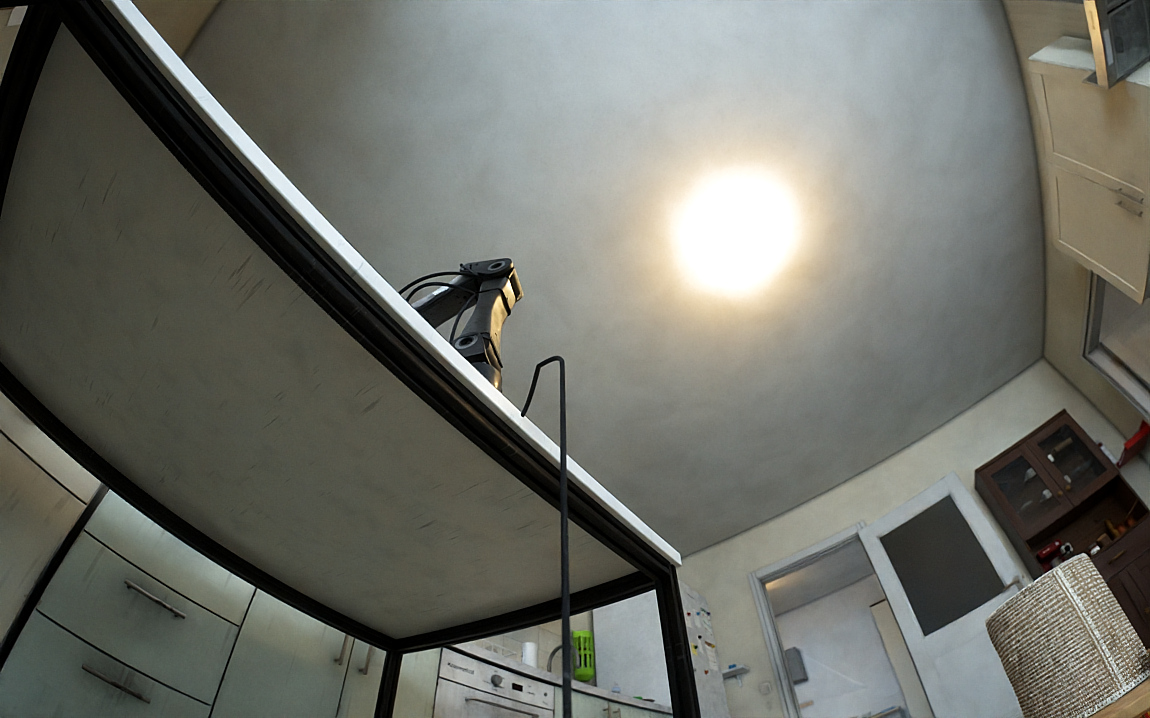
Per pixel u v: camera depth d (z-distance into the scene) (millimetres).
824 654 4508
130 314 483
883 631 3953
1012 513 2231
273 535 778
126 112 338
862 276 2459
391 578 854
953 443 3095
